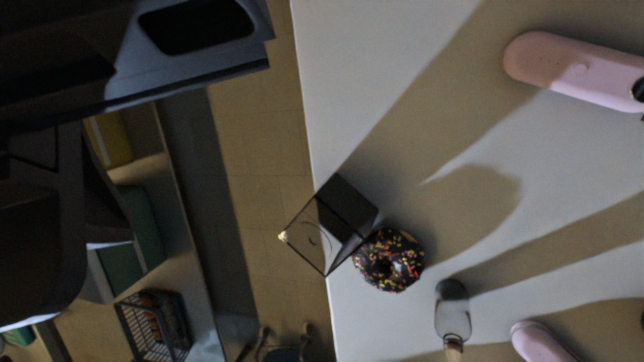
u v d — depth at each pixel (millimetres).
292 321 1843
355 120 375
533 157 322
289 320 1849
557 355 360
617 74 257
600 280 340
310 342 1725
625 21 264
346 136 386
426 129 350
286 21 1255
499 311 394
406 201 387
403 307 443
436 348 448
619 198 308
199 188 1740
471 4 297
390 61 339
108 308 2565
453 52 315
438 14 309
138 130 1448
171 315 1811
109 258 1399
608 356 365
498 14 292
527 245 354
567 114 300
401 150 368
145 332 2055
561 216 332
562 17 277
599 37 273
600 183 309
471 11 299
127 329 1822
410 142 361
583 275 344
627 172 299
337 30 347
